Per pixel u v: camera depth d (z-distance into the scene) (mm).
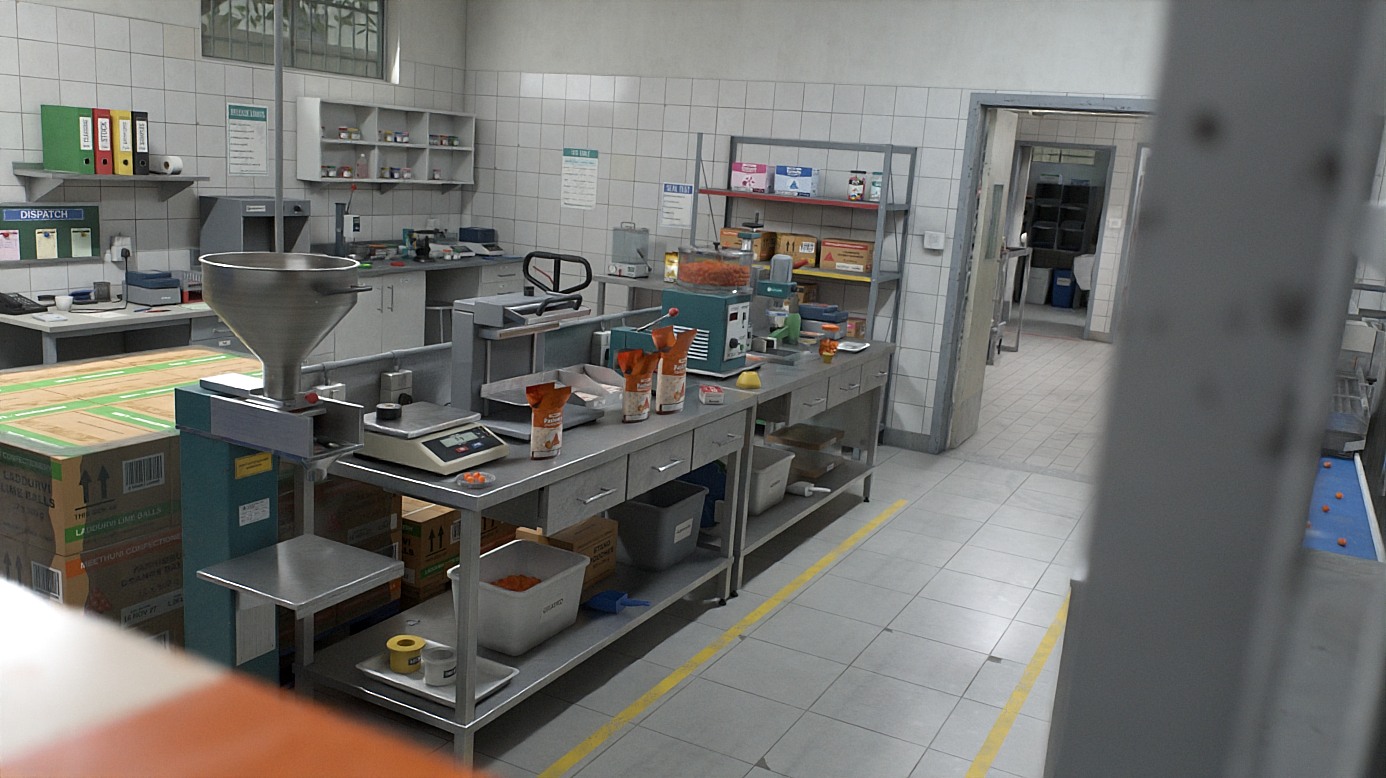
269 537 2772
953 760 3365
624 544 4192
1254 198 191
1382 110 154
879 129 6861
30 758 232
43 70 5517
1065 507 6065
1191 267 197
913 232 6858
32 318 5274
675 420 3744
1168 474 204
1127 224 12225
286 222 6726
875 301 6531
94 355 5944
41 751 235
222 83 6434
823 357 5028
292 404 2545
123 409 3197
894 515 5709
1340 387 4592
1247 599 201
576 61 7799
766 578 4721
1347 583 1082
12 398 3230
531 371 3666
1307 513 166
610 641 3594
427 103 7956
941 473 6572
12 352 5552
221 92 6438
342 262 2678
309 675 3218
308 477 2577
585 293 8051
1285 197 189
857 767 3286
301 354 2554
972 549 5275
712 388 4080
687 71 7412
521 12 7950
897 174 6851
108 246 5972
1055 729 221
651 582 4052
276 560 2687
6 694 257
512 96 8092
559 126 7941
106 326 5352
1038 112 10803
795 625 4263
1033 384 9644
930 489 6229
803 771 3244
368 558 2741
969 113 6590
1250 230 192
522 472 3027
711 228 7500
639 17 7518
